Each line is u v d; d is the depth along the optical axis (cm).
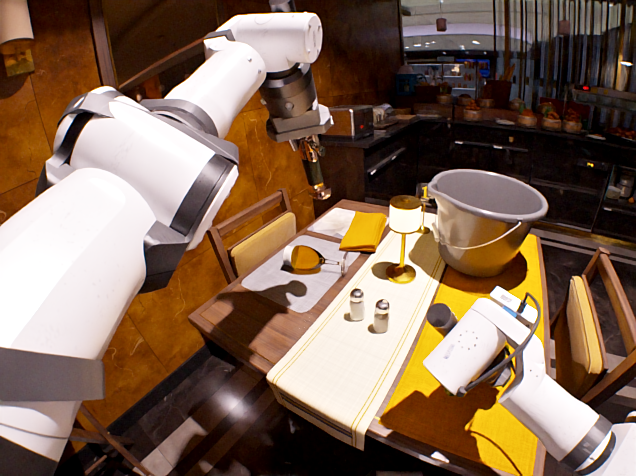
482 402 42.8
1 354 5.4
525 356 25.2
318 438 101.2
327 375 54.0
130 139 15.1
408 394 47.7
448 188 84.7
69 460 73.8
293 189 181.9
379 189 194.9
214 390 124.7
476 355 28.4
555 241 203.7
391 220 71.3
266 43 29.9
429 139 254.7
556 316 72.4
